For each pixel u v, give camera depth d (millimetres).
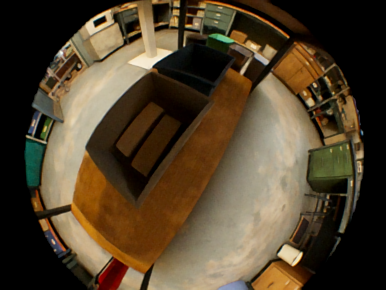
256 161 706
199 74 527
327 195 785
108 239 298
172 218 384
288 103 972
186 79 358
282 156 762
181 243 538
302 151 851
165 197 397
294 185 741
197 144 451
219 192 634
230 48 463
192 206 404
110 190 362
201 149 449
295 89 953
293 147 818
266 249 581
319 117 934
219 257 538
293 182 743
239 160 688
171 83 312
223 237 578
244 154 701
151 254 326
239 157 691
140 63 738
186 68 527
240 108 521
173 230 373
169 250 514
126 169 372
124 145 346
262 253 568
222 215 609
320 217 701
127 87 680
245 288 313
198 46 406
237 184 657
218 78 332
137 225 353
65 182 429
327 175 427
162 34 984
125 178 299
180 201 402
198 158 441
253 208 642
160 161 408
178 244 534
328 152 475
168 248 517
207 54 450
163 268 460
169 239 361
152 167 351
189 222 576
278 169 730
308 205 751
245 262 537
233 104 518
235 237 586
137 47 830
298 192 740
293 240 566
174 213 389
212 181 640
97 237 280
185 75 324
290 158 781
